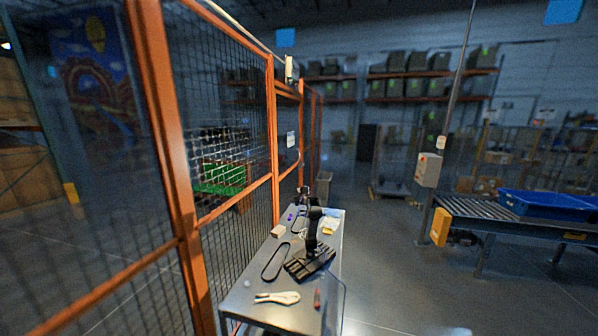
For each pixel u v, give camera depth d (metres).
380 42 12.432
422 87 11.385
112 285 0.639
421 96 11.393
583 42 10.136
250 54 14.818
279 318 0.867
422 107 12.851
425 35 11.754
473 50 10.805
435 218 2.236
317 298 0.934
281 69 13.196
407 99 11.687
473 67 10.725
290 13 11.699
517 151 8.789
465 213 2.073
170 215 0.848
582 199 2.095
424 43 11.892
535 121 11.536
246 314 0.883
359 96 13.618
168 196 0.822
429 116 10.539
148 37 0.676
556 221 1.827
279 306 0.922
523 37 10.669
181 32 15.739
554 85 10.876
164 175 0.794
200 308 1.046
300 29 13.439
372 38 12.491
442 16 11.313
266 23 13.878
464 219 2.039
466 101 12.187
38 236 0.483
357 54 12.949
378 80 11.868
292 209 1.893
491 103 11.848
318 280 1.060
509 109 11.702
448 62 10.723
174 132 0.805
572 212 1.841
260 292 0.994
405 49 12.144
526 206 1.929
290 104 15.097
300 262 1.132
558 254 2.370
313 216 1.004
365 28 12.457
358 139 7.552
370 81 13.189
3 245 0.434
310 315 0.882
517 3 10.361
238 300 0.950
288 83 2.204
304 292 0.997
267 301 0.946
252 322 0.873
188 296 0.988
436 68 10.929
